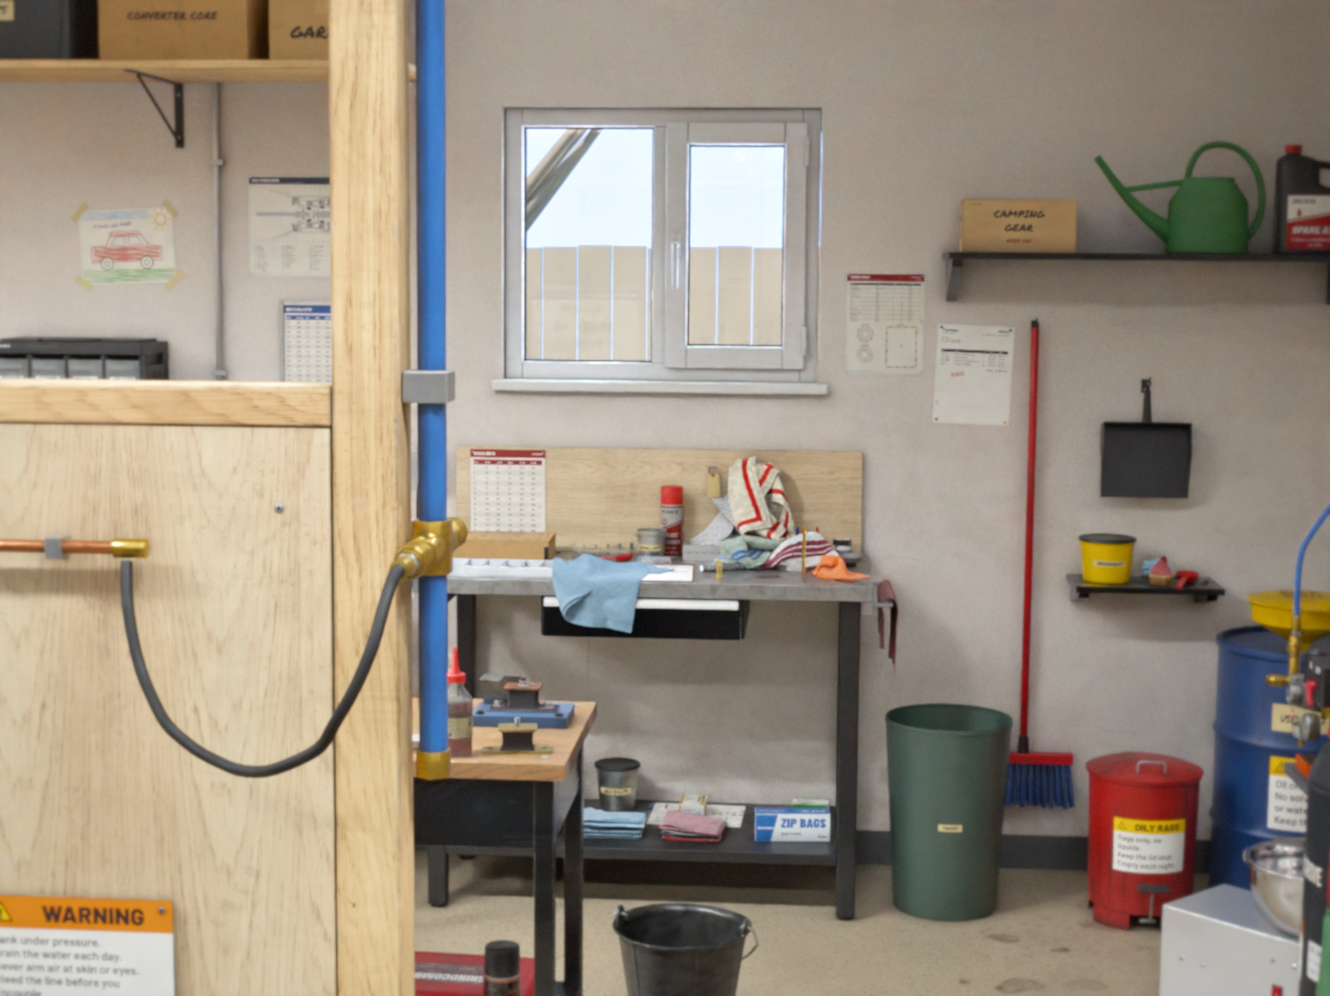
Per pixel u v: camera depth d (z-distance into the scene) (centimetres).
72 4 528.9
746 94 557.0
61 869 151.8
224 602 148.6
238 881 150.9
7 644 150.2
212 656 149.1
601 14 557.6
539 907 348.6
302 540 147.6
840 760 522.2
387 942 150.3
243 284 573.4
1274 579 560.7
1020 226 529.8
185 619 149.0
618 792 562.6
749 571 537.8
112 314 577.2
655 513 569.5
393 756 148.7
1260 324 553.4
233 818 150.4
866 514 567.2
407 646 150.6
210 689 149.4
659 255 567.6
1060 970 491.1
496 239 566.6
